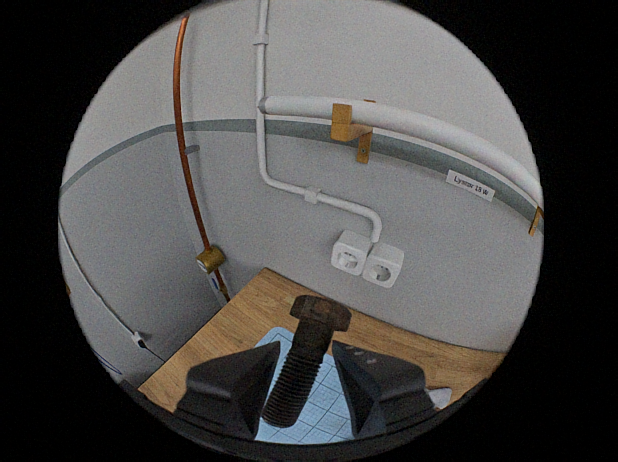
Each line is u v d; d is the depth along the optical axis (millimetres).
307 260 493
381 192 309
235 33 261
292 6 183
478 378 218
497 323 252
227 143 437
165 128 566
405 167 267
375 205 326
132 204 570
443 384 266
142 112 465
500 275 227
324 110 186
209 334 409
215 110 403
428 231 292
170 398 236
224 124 411
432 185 255
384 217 328
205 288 1076
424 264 324
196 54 332
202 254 673
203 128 456
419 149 241
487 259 239
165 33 302
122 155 465
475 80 126
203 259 658
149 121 511
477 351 304
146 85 415
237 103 362
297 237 470
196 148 495
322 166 344
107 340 450
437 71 161
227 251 716
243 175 463
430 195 264
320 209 394
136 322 654
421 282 345
